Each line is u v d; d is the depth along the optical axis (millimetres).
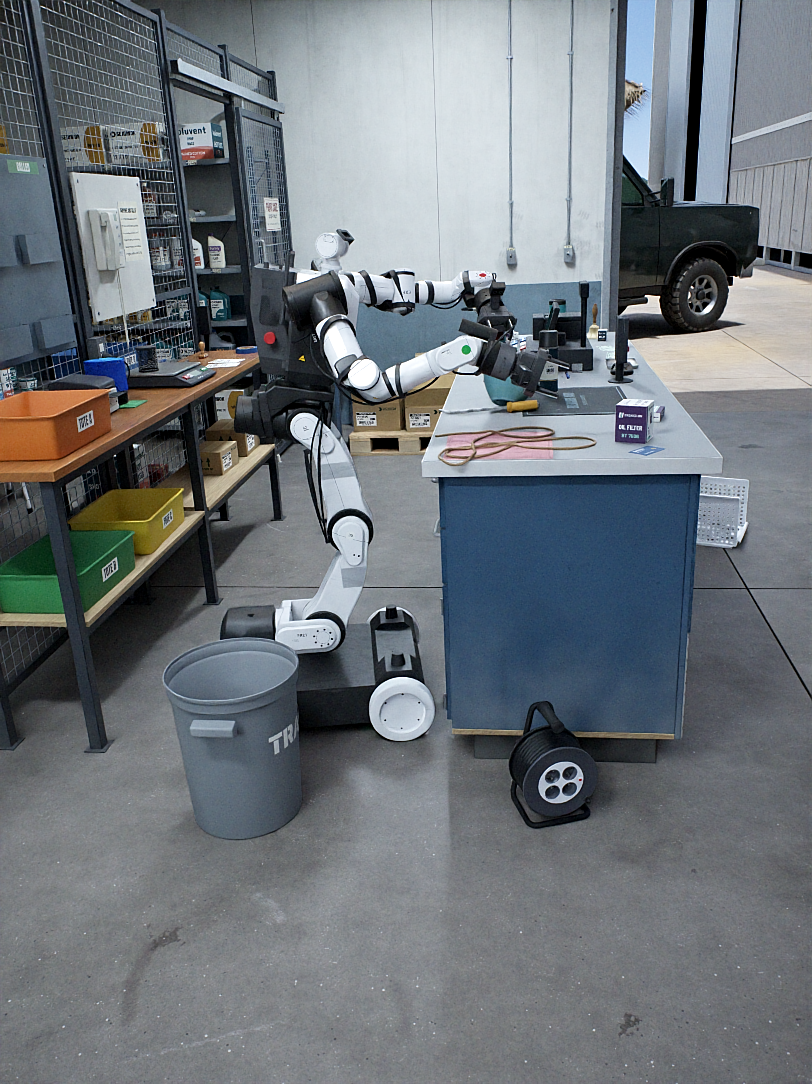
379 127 6291
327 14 6088
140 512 3593
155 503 3576
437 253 6534
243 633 2848
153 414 3166
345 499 2745
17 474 2496
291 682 2315
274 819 2383
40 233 3196
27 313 3110
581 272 6462
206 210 6622
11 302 3013
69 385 3100
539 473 2296
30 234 3085
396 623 3087
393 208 6463
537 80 6075
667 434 2468
